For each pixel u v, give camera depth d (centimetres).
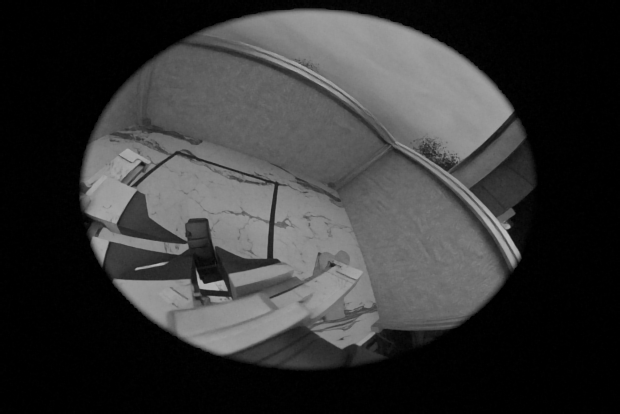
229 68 19.4
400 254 34.4
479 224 15.7
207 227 7.6
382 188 55.7
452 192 27.3
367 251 46.8
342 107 40.5
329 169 72.3
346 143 57.2
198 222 7.2
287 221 41.4
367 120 43.0
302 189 61.9
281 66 22.5
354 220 62.0
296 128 48.2
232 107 34.5
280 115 41.9
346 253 43.7
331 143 56.8
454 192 26.3
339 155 63.8
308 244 38.4
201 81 20.2
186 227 6.4
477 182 23.8
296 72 24.4
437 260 22.1
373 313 22.1
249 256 24.9
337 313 19.3
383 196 53.5
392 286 28.1
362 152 62.8
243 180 43.4
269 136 49.9
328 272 7.0
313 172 73.2
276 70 24.4
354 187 72.3
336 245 44.9
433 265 22.2
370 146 59.4
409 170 45.8
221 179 37.2
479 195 23.5
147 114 20.0
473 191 26.4
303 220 46.1
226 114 36.5
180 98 22.6
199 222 7.3
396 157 53.9
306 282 6.0
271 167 60.9
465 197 21.0
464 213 21.5
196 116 32.7
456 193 25.2
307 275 28.4
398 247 36.7
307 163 66.7
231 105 33.6
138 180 15.7
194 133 39.3
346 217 65.6
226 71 20.1
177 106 25.0
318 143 56.2
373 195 58.7
